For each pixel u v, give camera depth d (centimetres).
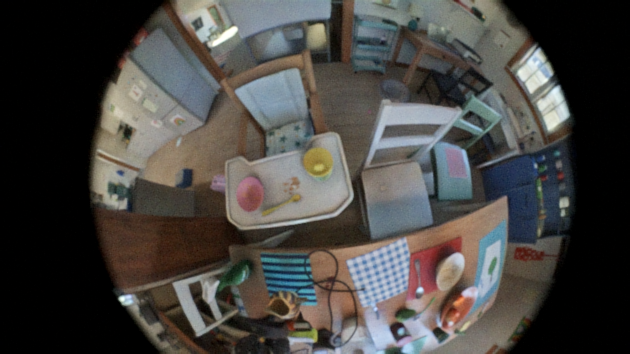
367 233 80.0
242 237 111.3
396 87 139.6
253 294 36.4
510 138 59.7
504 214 39.3
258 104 48.9
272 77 38.5
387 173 76.3
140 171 136.0
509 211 68.3
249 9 50.6
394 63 146.3
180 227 48.3
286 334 14.0
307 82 48.5
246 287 37.0
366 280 38.1
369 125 132.9
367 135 130.5
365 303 35.9
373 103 139.2
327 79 148.4
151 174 130.4
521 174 51.8
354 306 35.7
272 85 42.1
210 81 125.0
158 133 101.6
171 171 128.7
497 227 38.1
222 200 118.9
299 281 38.1
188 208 106.7
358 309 35.5
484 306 25.4
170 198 80.1
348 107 137.9
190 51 58.1
